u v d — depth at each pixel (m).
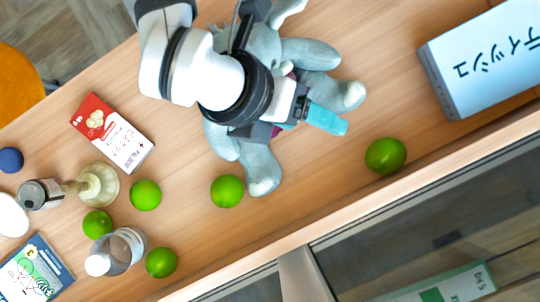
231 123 0.479
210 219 0.863
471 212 1.535
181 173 0.862
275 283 1.736
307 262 0.747
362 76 0.760
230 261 0.782
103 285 0.941
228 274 0.763
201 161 0.849
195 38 0.399
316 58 0.715
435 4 0.718
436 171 0.662
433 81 0.724
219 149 0.775
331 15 0.756
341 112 0.747
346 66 0.763
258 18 0.476
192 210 0.869
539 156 1.461
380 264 1.633
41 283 0.960
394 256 1.617
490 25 0.661
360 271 1.653
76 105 0.889
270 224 0.838
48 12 1.772
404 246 1.603
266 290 1.749
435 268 1.429
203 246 0.875
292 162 0.810
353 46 0.756
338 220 0.706
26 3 1.787
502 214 1.513
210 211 0.861
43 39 1.795
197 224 0.871
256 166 0.787
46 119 0.909
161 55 0.403
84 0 1.730
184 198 0.869
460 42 0.673
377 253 1.629
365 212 0.694
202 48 0.405
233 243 0.860
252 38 0.623
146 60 0.408
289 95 0.478
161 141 0.861
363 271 1.651
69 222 0.935
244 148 0.783
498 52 0.664
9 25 1.820
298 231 0.723
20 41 1.820
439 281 1.387
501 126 0.646
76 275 0.952
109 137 0.862
